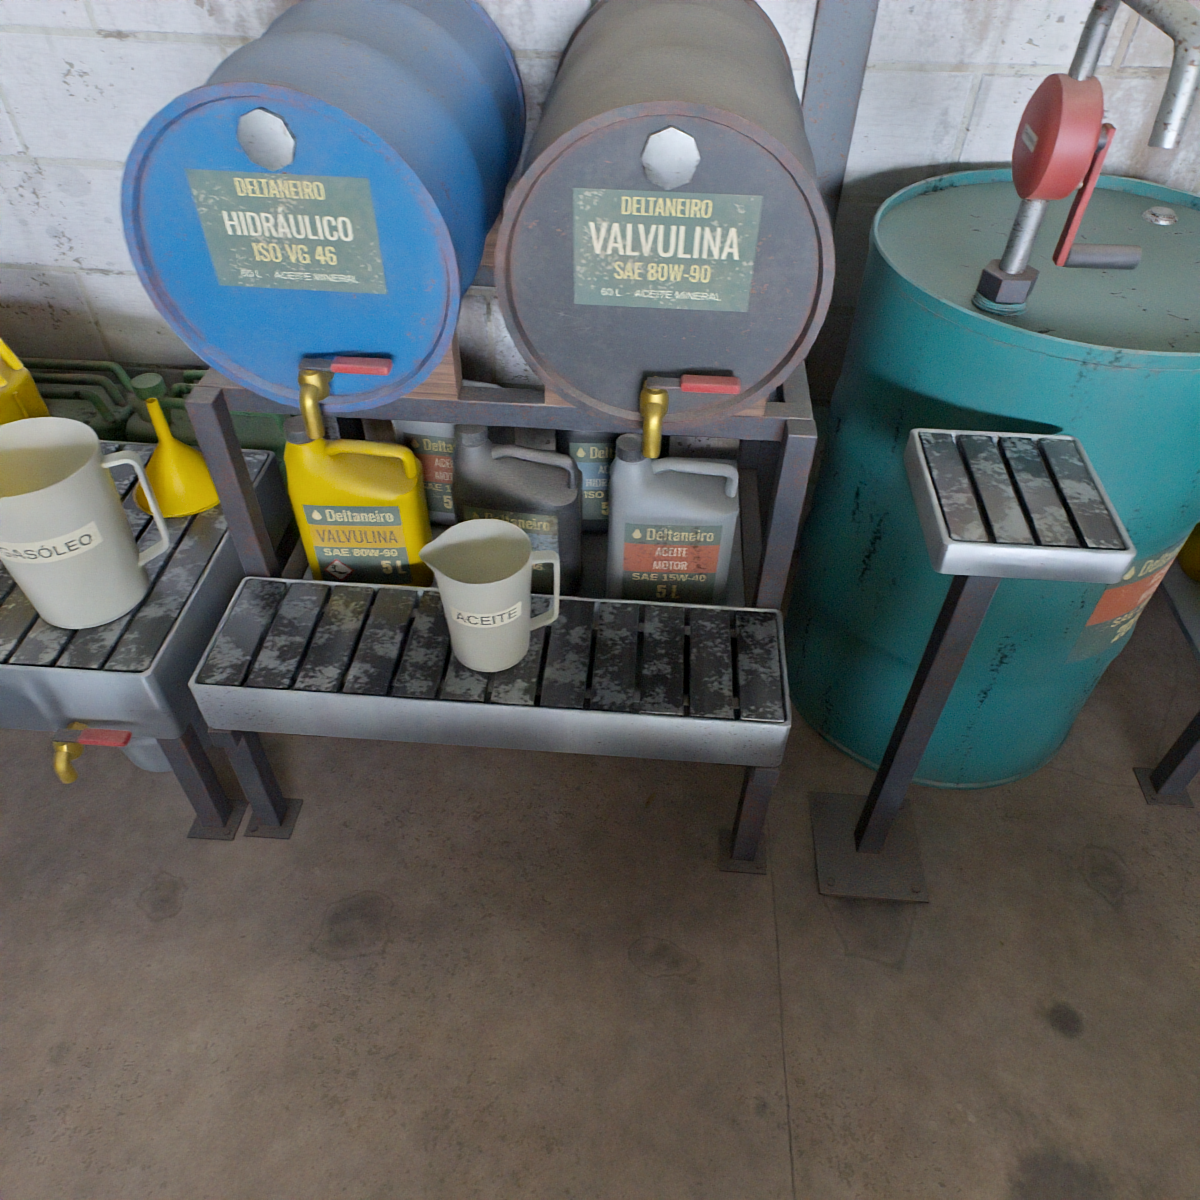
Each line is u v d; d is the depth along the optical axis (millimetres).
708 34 1110
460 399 1266
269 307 1101
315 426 1131
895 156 1527
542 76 1482
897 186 1560
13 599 1401
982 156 1518
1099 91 978
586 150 949
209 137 970
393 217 1013
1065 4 1368
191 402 1253
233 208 1020
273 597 1439
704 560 1468
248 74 961
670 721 1282
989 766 1634
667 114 911
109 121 1585
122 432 1795
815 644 1673
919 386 1235
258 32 1471
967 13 1383
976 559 983
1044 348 1091
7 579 1431
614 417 1158
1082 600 1344
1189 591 1748
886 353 1274
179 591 1418
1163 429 1134
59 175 1656
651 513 1404
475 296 1757
